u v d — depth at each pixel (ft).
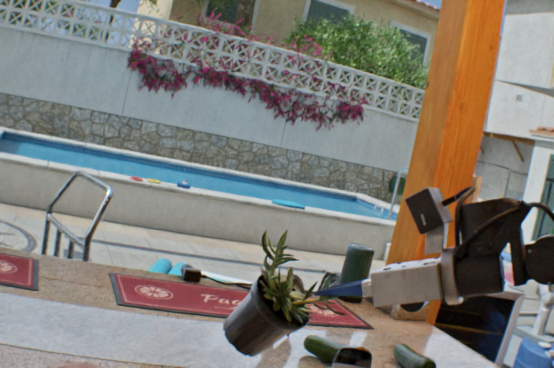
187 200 21.343
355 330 4.486
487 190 40.798
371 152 38.797
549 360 7.379
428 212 2.169
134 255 16.751
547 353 7.660
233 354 3.493
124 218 20.614
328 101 37.158
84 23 31.312
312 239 23.359
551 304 12.849
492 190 40.292
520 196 37.468
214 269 17.353
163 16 49.499
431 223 2.162
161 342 3.412
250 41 34.150
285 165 36.666
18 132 27.830
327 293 2.391
